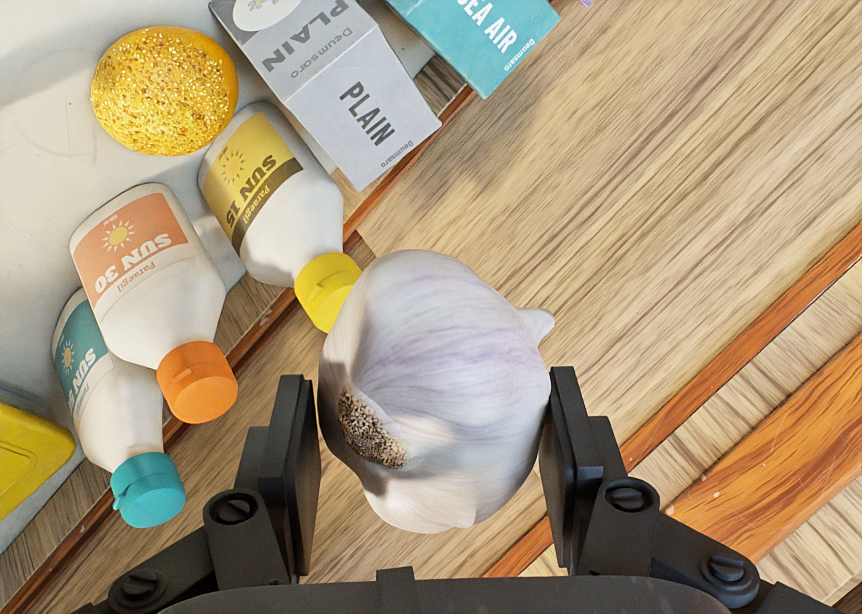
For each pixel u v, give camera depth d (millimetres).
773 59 420
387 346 173
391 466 191
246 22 436
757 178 407
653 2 471
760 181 406
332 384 200
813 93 404
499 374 174
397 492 198
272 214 460
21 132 457
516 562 414
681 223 423
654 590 143
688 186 426
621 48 474
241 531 166
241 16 440
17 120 452
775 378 370
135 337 449
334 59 395
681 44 453
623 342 422
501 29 428
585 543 161
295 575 190
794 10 422
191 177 525
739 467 359
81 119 468
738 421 373
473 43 426
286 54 410
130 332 451
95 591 608
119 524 615
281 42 416
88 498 618
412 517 199
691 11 455
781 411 356
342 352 194
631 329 421
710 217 415
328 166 569
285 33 417
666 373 404
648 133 448
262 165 477
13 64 432
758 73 423
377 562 479
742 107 422
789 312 375
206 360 427
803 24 417
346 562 491
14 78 437
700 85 439
